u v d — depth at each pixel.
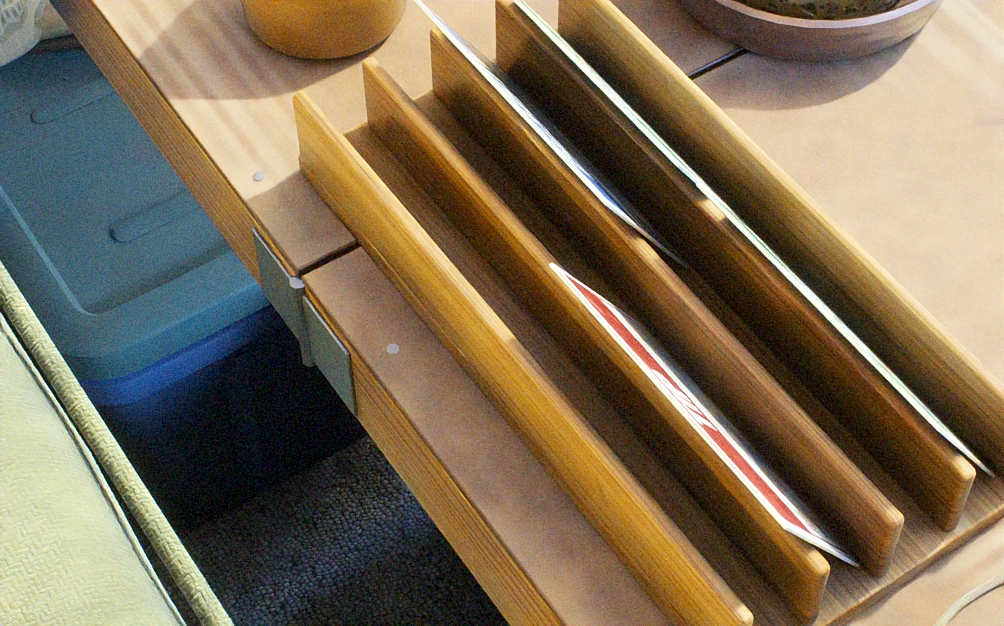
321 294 0.579
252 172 0.608
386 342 0.568
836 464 0.498
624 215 0.531
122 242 1.178
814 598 0.489
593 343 0.532
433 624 1.336
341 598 1.348
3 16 0.736
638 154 0.568
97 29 0.669
